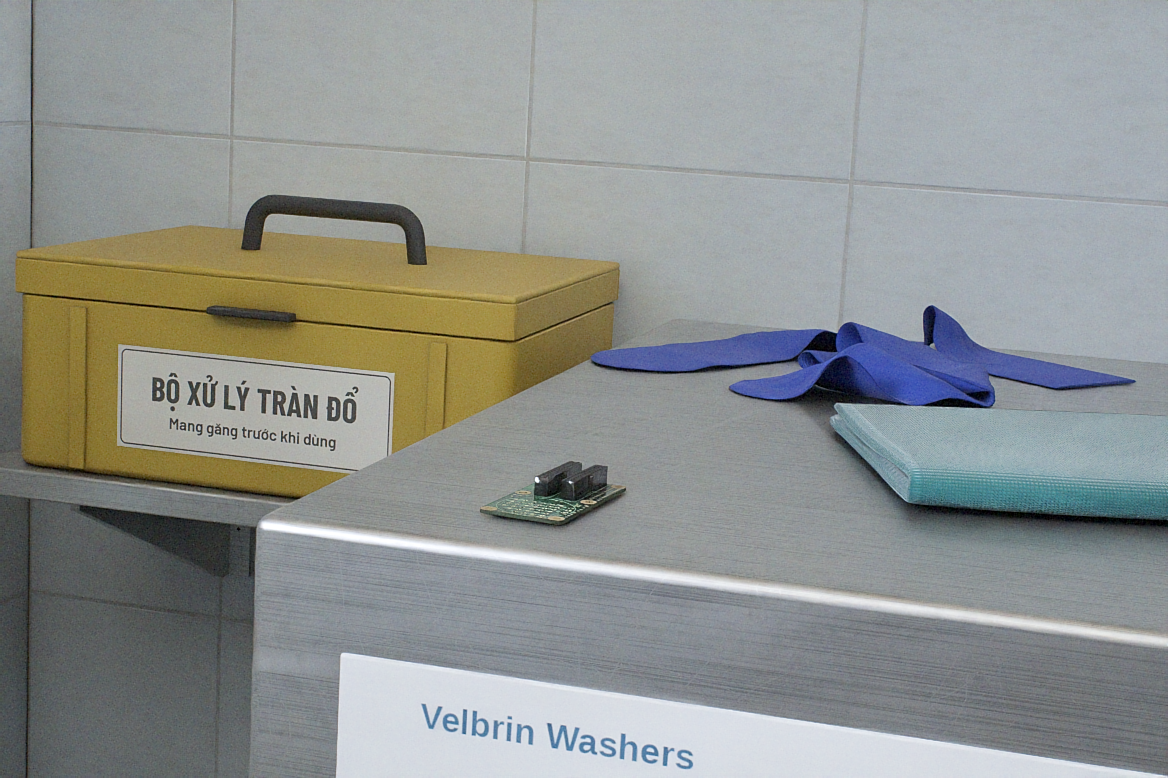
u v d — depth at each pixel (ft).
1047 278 4.648
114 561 5.492
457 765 2.504
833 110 4.734
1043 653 2.274
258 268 4.333
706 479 2.905
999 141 4.633
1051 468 2.807
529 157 4.972
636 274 4.935
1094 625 2.262
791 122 4.767
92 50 5.278
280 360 4.271
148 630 5.493
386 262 4.581
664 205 4.888
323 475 4.282
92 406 4.421
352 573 2.514
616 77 4.875
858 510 2.759
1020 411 3.322
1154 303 4.587
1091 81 4.555
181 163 5.252
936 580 2.408
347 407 4.240
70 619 5.561
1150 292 4.586
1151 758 2.256
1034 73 4.588
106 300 4.373
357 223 5.132
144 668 5.515
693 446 3.142
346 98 5.089
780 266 4.827
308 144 5.141
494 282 4.315
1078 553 2.582
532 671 2.462
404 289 4.164
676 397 3.577
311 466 4.286
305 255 4.632
